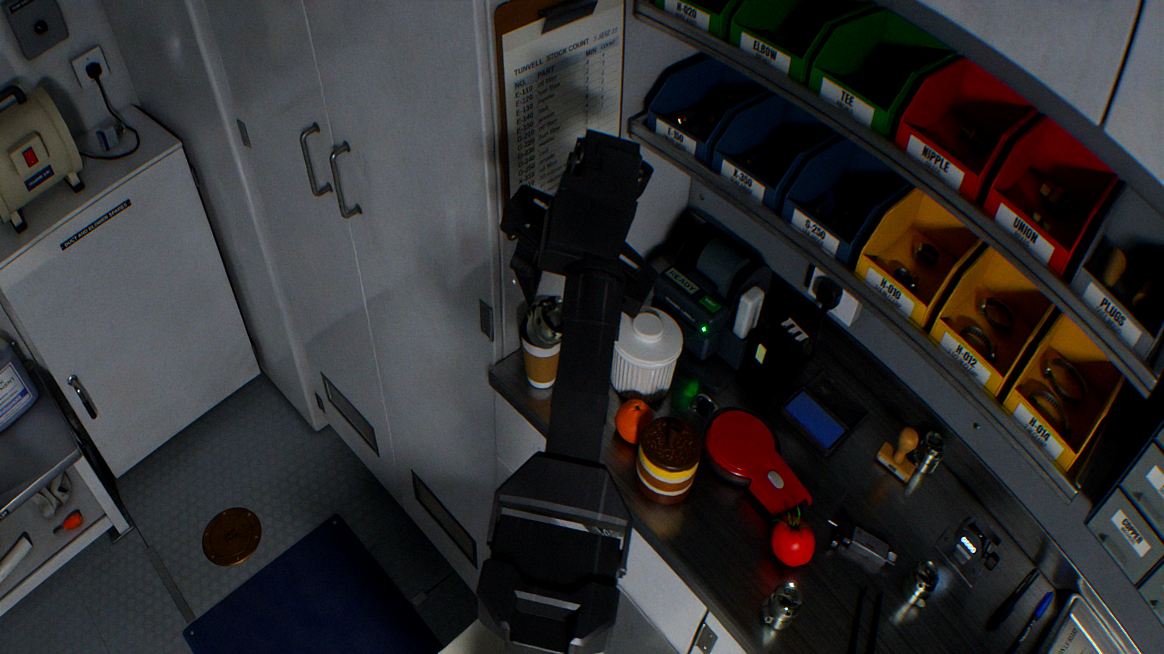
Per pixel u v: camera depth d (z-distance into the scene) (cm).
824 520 95.1
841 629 88.8
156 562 226.8
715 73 88.7
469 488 156.6
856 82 64.9
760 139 85.8
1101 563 72.1
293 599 212.3
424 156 97.3
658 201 110.1
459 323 119.1
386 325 145.2
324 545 217.0
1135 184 43.4
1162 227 42.3
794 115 83.5
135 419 223.6
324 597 210.6
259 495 228.8
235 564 220.9
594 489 51.9
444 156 93.3
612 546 51.7
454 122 86.5
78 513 229.2
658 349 100.2
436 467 166.6
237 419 242.7
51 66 165.5
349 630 205.2
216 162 164.9
